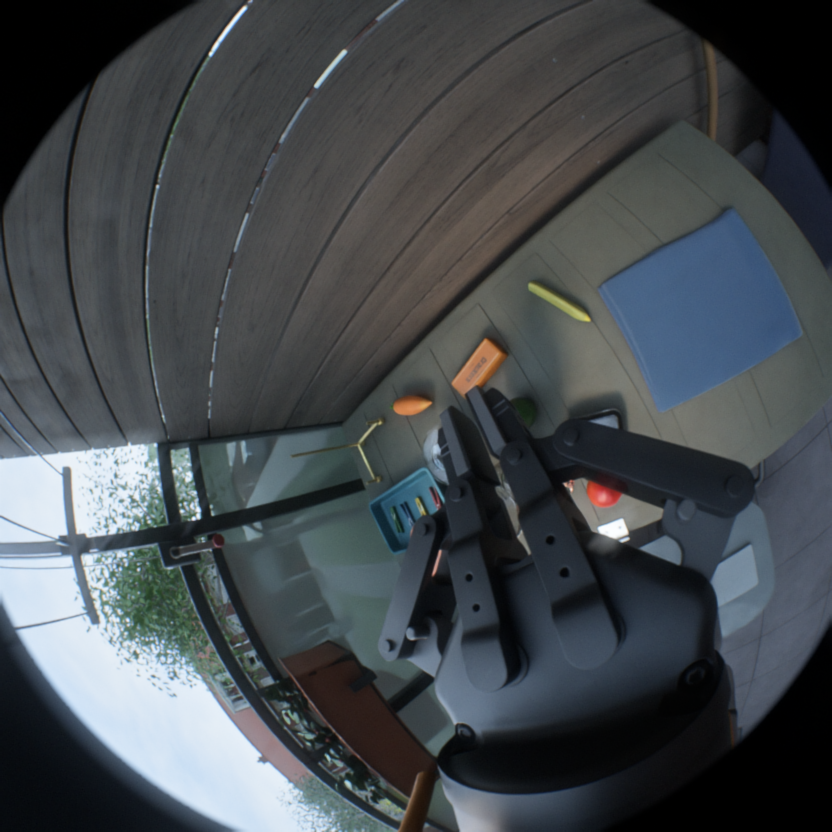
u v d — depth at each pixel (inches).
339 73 4.68
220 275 11.00
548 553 2.12
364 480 30.02
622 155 11.16
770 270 4.66
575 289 14.00
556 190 14.29
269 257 11.84
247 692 12.26
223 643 14.34
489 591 2.30
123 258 6.26
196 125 3.88
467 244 17.36
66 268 3.75
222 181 6.84
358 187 10.50
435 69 5.42
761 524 9.23
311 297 16.05
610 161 11.82
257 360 18.71
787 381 5.13
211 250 9.45
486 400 4.33
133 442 17.14
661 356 10.85
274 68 3.38
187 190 6.13
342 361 24.70
